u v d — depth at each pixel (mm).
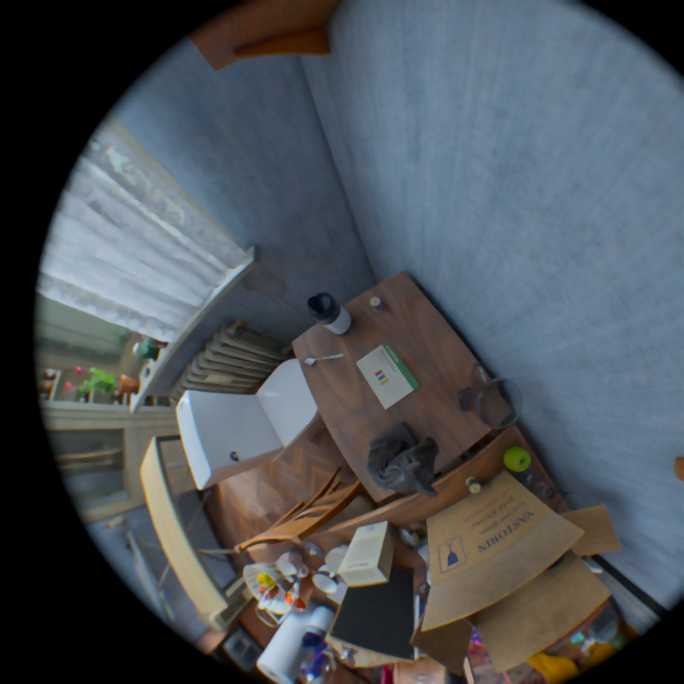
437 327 442
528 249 149
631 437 95
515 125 66
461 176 152
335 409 382
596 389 139
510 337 275
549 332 185
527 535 129
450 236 257
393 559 247
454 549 175
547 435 292
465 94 66
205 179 194
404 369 407
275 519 744
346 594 123
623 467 107
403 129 147
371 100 127
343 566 160
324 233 694
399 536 262
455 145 122
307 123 255
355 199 520
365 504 517
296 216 532
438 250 317
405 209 311
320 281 940
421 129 131
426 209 257
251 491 820
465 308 367
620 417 110
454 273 321
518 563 90
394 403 384
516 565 89
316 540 263
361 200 479
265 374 1031
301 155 339
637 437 87
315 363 423
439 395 385
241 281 567
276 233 531
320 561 231
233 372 749
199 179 180
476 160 121
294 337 1185
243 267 444
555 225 105
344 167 395
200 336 550
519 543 123
